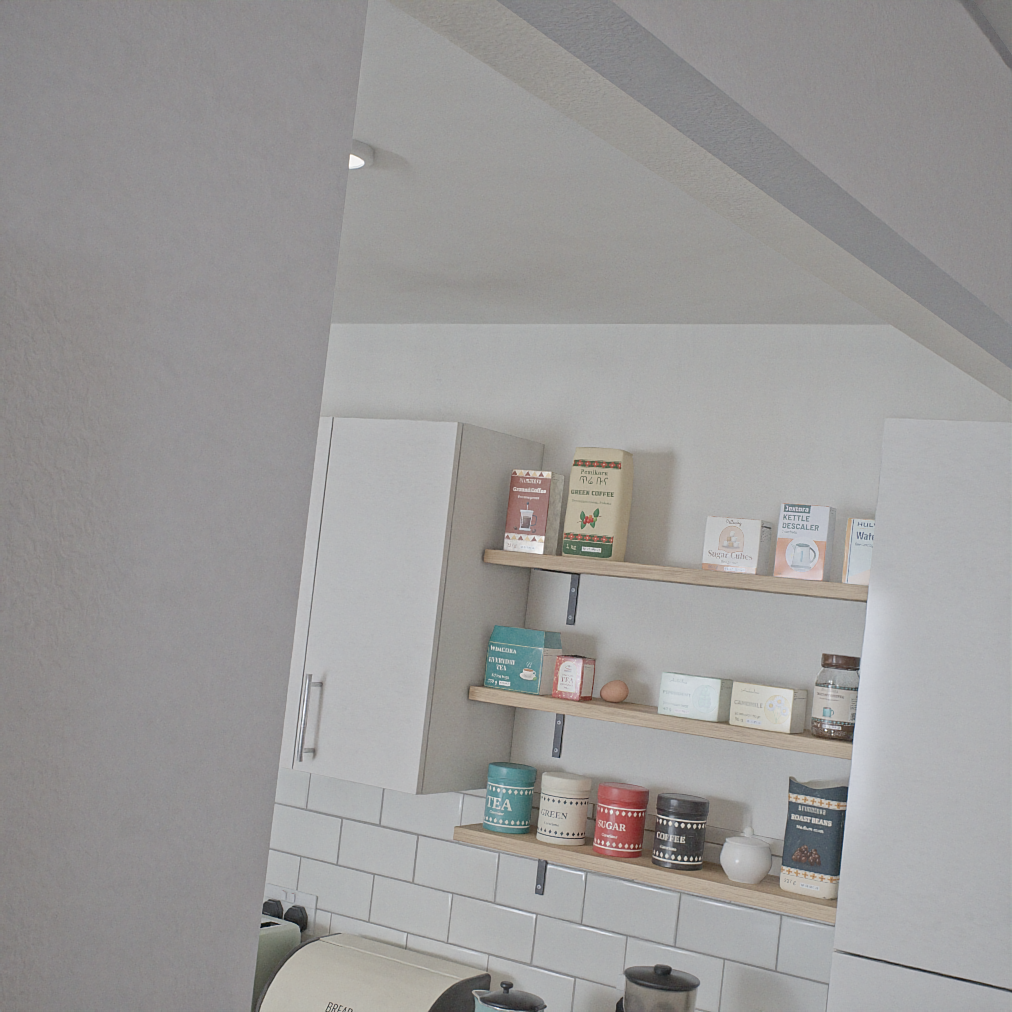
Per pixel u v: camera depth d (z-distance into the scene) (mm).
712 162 1067
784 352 2884
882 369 2780
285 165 594
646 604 2984
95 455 522
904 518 2139
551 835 2863
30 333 496
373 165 2084
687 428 2975
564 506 3103
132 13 523
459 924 3127
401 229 2451
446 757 2912
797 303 2685
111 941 544
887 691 2127
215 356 568
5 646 496
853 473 2790
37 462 502
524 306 3001
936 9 1246
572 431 3111
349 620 2959
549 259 2552
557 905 3013
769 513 2868
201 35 551
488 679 2959
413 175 2113
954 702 2077
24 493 498
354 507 2979
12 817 503
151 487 545
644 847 2927
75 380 513
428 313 3200
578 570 2852
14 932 507
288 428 606
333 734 2952
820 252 1293
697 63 888
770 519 2866
